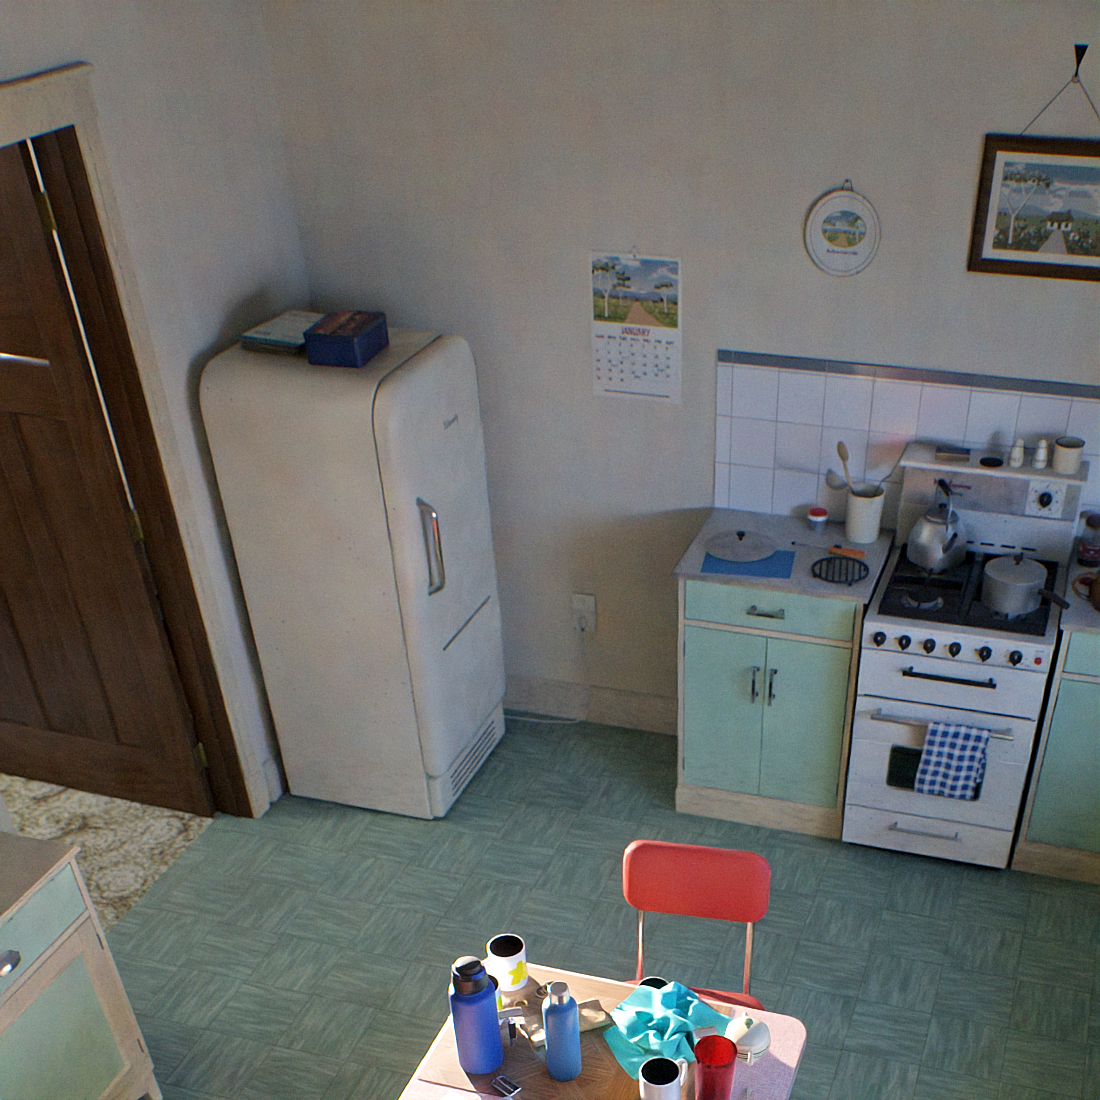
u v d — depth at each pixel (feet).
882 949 13.809
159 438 12.546
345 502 12.980
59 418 12.531
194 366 12.891
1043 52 11.293
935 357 13.113
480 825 15.409
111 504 12.981
